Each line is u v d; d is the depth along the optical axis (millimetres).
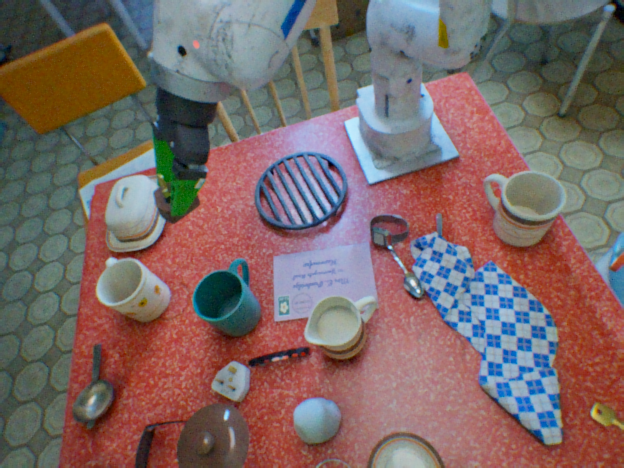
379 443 475
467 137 761
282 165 818
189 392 622
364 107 737
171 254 761
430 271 625
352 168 778
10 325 1677
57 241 1861
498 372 549
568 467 486
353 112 853
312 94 2019
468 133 765
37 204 2013
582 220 1416
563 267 605
